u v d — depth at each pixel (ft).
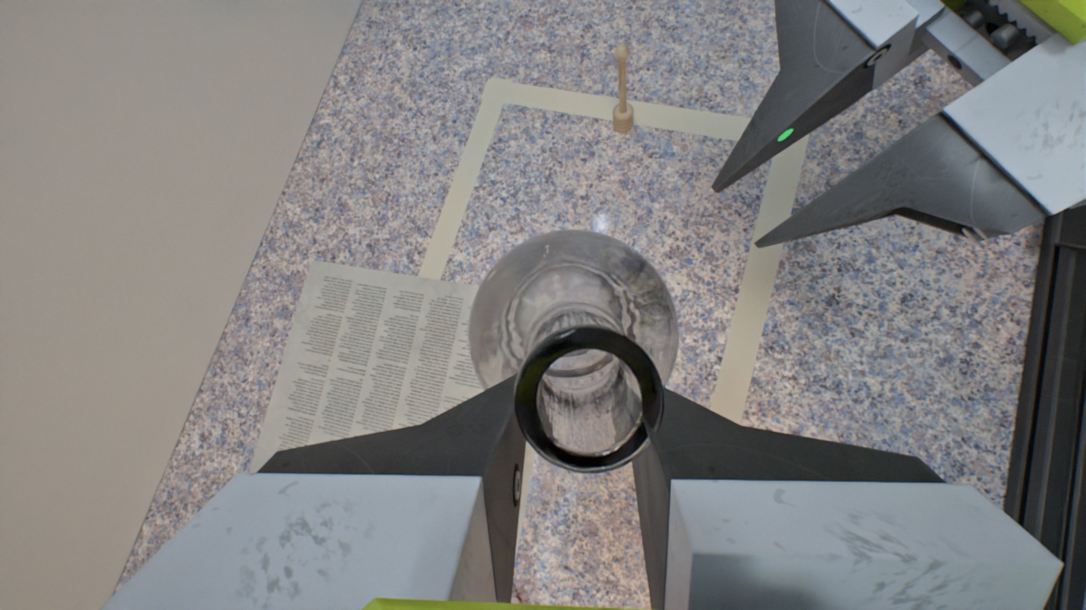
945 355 1.154
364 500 0.190
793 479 0.198
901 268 1.219
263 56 1.507
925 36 0.443
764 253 1.301
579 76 1.559
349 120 1.729
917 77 1.320
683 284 1.331
